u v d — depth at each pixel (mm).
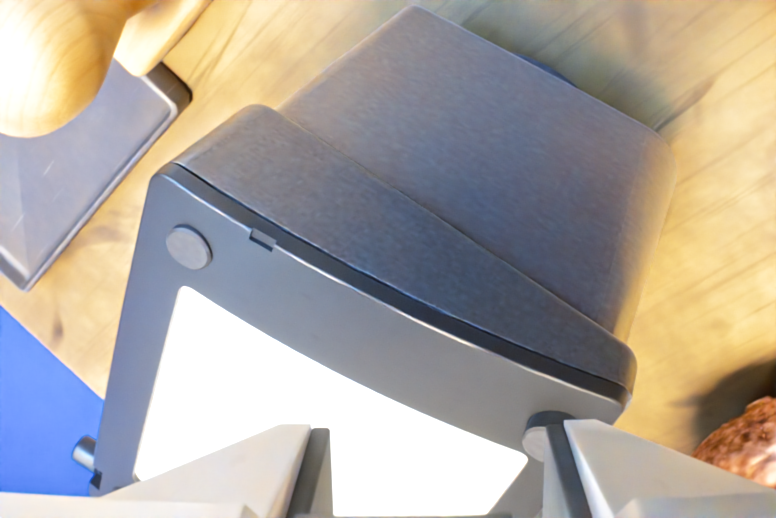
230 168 156
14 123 199
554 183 184
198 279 159
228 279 156
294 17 251
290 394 168
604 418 151
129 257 325
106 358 361
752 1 206
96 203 303
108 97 285
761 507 73
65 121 204
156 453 194
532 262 168
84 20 197
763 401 247
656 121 231
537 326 153
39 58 190
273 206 153
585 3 221
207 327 167
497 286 156
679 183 238
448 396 155
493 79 201
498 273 159
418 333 148
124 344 178
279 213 152
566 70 233
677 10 214
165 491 91
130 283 168
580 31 226
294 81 263
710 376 267
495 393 152
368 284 148
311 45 254
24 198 324
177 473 97
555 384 148
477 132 187
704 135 229
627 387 151
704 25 214
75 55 195
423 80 193
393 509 179
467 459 165
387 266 152
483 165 181
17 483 471
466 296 153
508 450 162
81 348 364
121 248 324
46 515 75
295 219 152
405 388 156
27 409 492
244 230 149
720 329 257
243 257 152
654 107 230
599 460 99
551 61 233
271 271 151
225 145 159
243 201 152
